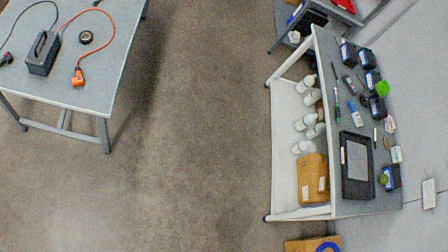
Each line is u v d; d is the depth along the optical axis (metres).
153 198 1.584
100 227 1.384
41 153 1.432
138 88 1.877
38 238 1.189
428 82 1.271
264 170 1.930
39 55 0.845
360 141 1.320
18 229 1.153
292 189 1.756
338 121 1.305
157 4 2.284
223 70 2.199
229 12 2.541
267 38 2.557
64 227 1.294
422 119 1.282
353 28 2.020
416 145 1.291
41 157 1.422
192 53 2.170
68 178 1.440
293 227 1.797
